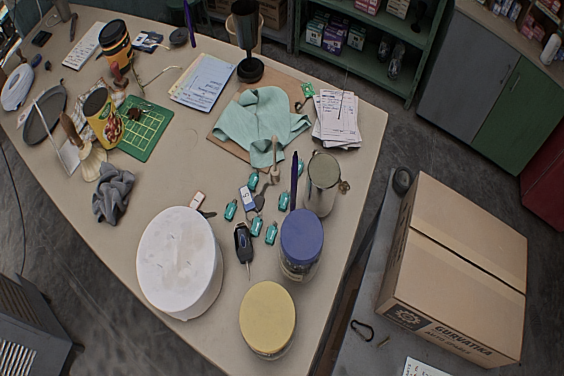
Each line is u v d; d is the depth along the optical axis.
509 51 1.131
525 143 1.385
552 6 0.925
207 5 2.196
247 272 0.499
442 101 1.608
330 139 0.590
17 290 0.920
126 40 0.680
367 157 0.603
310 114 0.652
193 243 0.447
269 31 2.079
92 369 1.154
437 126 1.819
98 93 0.554
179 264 0.432
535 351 1.142
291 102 0.661
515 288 0.487
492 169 1.686
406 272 0.516
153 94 0.689
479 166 1.694
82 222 0.533
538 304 1.261
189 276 0.425
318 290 0.486
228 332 0.454
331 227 0.535
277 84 0.687
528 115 1.265
